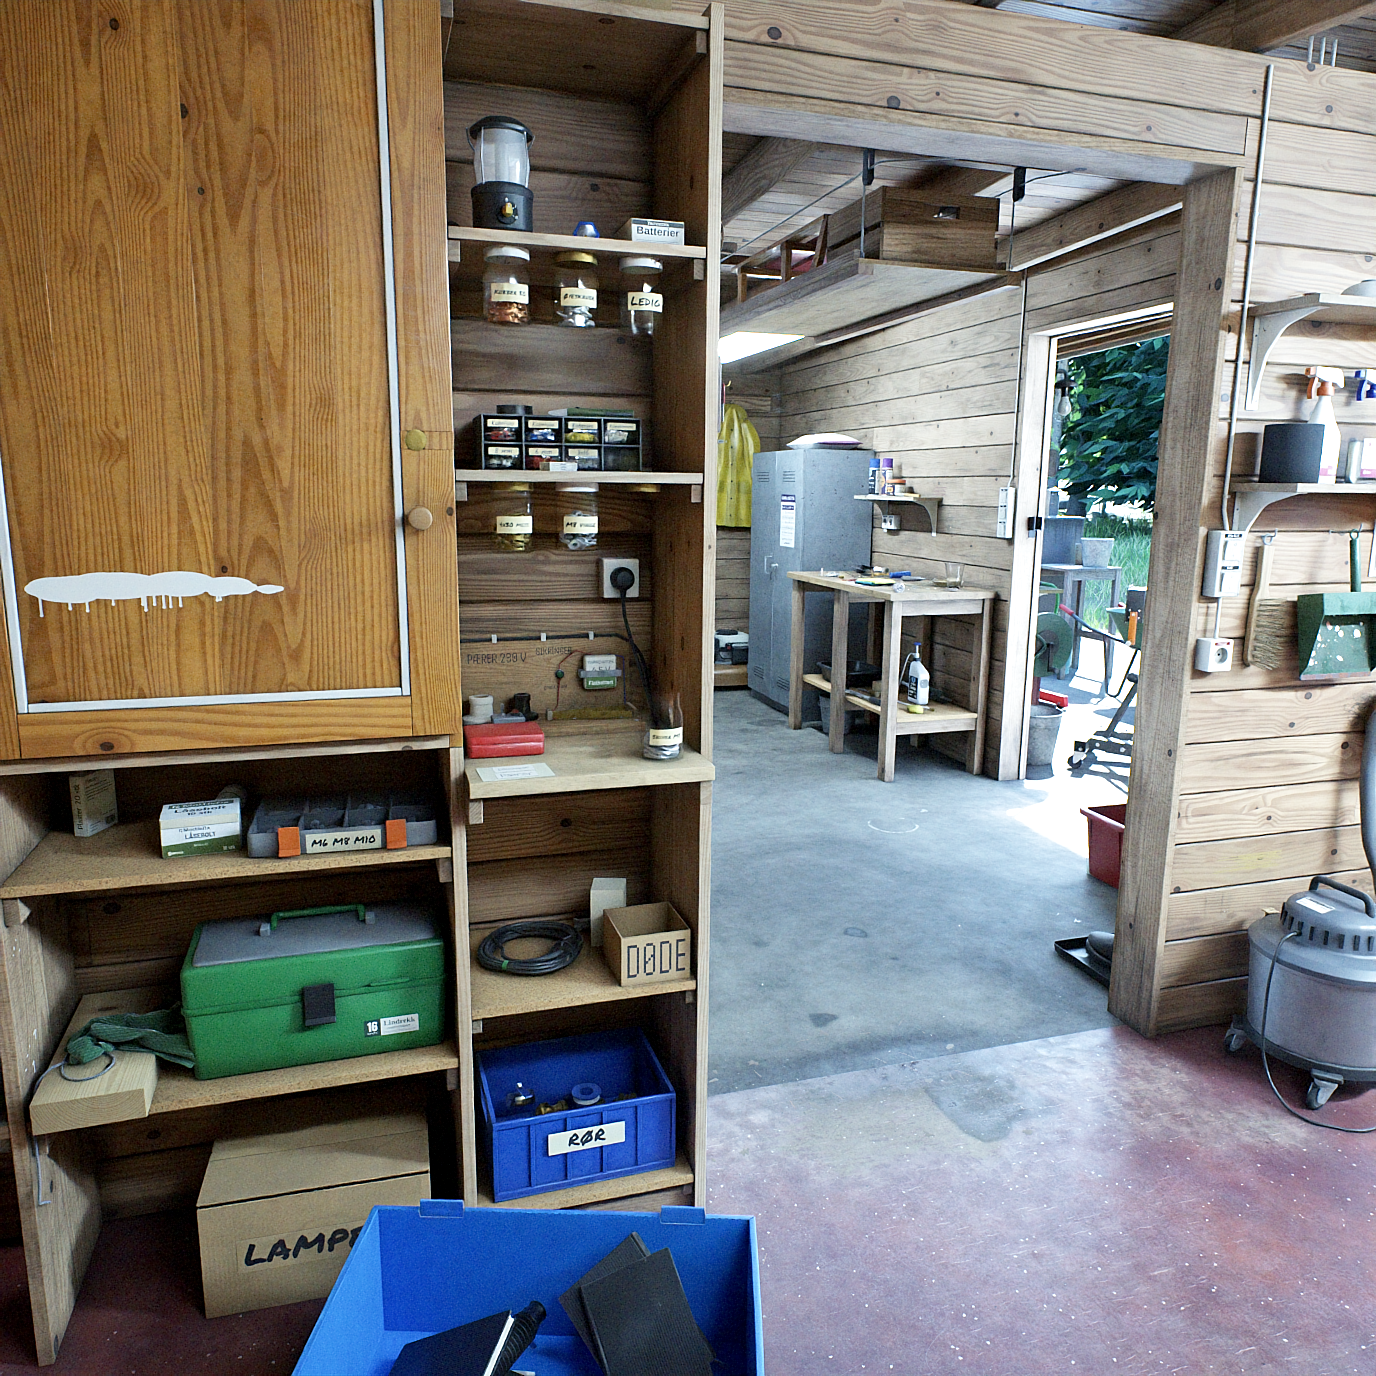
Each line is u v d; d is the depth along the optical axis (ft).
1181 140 7.049
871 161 8.809
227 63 4.387
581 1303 5.100
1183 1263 5.978
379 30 4.514
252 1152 5.791
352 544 4.885
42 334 4.365
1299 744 8.364
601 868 6.743
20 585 4.507
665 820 6.423
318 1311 5.559
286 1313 5.544
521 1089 6.452
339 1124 6.057
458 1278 5.359
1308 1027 7.508
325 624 4.914
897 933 10.369
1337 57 8.208
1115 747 16.371
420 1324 5.415
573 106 5.853
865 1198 6.494
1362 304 6.982
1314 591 8.118
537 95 5.786
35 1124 4.866
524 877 6.596
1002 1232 6.210
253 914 5.844
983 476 15.949
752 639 21.660
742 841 13.008
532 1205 5.871
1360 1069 7.405
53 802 5.628
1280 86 7.204
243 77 4.414
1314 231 7.509
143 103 4.324
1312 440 7.239
